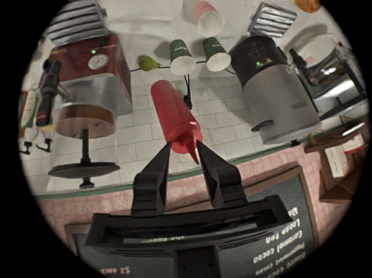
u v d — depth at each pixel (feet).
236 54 1.760
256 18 1.308
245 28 1.483
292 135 1.247
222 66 1.623
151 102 1.994
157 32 1.323
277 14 1.305
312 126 1.147
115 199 1.501
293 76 1.365
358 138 1.686
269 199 0.307
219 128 2.014
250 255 1.422
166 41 1.462
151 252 0.234
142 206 0.288
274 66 1.411
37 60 1.058
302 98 1.262
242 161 1.857
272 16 1.283
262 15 1.265
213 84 2.296
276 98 1.351
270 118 1.399
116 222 0.254
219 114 2.100
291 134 1.221
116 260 1.190
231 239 0.227
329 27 1.496
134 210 0.283
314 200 1.866
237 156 1.900
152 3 1.020
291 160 2.067
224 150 1.903
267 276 1.311
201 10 1.027
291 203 1.753
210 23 1.224
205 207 1.560
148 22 1.189
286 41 1.771
